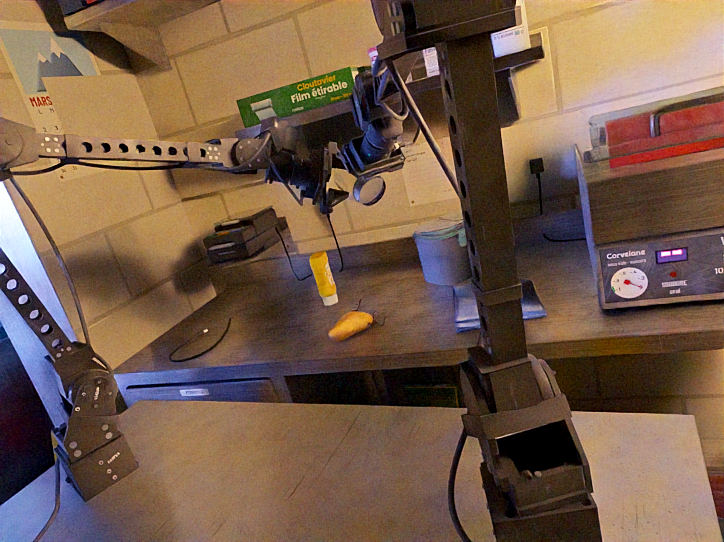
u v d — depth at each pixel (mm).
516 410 498
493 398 498
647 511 543
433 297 1331
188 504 746
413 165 1575
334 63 1537
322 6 1489
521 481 486
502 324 479
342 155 999
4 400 2018
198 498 752
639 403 1628
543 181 1474
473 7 364
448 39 368
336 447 782
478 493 624
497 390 495
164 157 894
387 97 740
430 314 1235
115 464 844
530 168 1454
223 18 1594
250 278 1893
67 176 1475
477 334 1079
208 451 862
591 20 1301
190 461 848
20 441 2054
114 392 839
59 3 1405
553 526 492
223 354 1332
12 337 1520
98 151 825
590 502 493
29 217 1358
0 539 785
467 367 534
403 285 1472
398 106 809
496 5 366
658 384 1587
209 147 946
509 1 366
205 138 1766
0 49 1346
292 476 744
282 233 1733
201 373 1297
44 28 1470
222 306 1732
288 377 1253
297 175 1052
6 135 725
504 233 440
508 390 495
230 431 904
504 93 1422
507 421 496
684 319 932
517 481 487
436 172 1560
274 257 1855
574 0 1296
